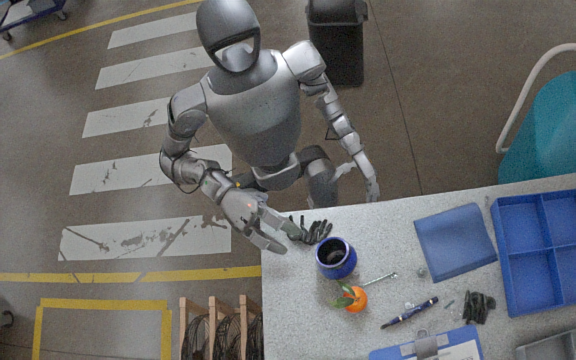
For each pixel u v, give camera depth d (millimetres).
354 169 1975
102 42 2839
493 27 2317
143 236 1968
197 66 2504
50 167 2305
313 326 795
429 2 2503
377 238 868
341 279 803
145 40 2742
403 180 1904
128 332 1727
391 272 825
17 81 2841
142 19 2886
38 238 2060
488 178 1831
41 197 2201
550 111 1303
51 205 2159
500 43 2242
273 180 1154
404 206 894
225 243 1886
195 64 2517
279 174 1147
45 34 3101
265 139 959
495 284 769
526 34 2254
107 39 2845
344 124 1090
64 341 1735
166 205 2038
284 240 900
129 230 1997
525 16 2336
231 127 888
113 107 2457
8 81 2875
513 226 819
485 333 723
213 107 851
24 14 3074
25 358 1704
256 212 824
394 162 1959
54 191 2206
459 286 783
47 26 3165
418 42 2330
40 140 2441
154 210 2034
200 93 854
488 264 793
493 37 2274
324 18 1851
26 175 2312
